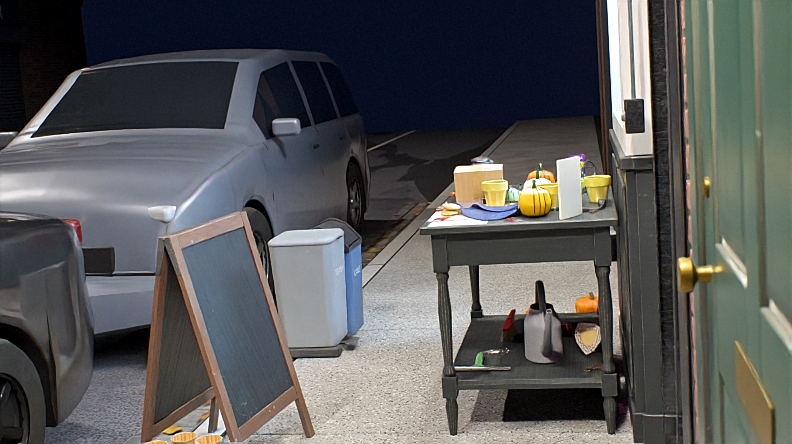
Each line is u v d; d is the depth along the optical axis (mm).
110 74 7055
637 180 3374
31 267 3727
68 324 3964
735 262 1390
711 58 1488
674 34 1925
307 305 4880
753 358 1205
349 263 5207
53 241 3915
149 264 5277
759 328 1151
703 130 1604
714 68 1466
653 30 3124
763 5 1043
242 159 5972
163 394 3524
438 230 3573
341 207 8192
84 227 5354
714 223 1527
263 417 3544
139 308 5254
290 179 6851
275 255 4860
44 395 3874
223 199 5615
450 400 3707
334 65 9011
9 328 3707
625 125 3210
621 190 3545
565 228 3491
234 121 6433
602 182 3827
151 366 3394
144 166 5633
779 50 970
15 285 3593
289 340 4933
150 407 3439
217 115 6497
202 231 3481
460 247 3609
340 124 8391
